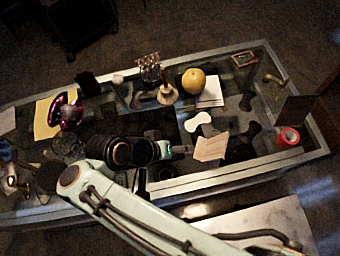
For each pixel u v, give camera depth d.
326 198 1.353
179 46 2.131
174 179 0.627
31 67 2.284
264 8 2.272
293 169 0.814
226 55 0.837
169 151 0.346
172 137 0.667
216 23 2.227
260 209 0.604
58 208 0.625
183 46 2.125
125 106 1.067
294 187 1.420
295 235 0.559
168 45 2.155
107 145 0.238
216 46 2.076
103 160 0.235
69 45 2.065
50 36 2.494
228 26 2.188
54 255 1.394
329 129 1.107
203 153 0.606
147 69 0.766
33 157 1.206
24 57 2.388
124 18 2.447
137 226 0.163
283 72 0.749
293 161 0.607
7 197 1.626
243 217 0.601
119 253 1.367
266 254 0.120
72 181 0.205
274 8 2.259
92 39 2.347
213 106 0.699
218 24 2.217
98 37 2.348
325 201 1.346
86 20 2.222
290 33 2.060
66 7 2.753
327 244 1.221
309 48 1.948
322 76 1.790
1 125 0.777
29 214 0.625
